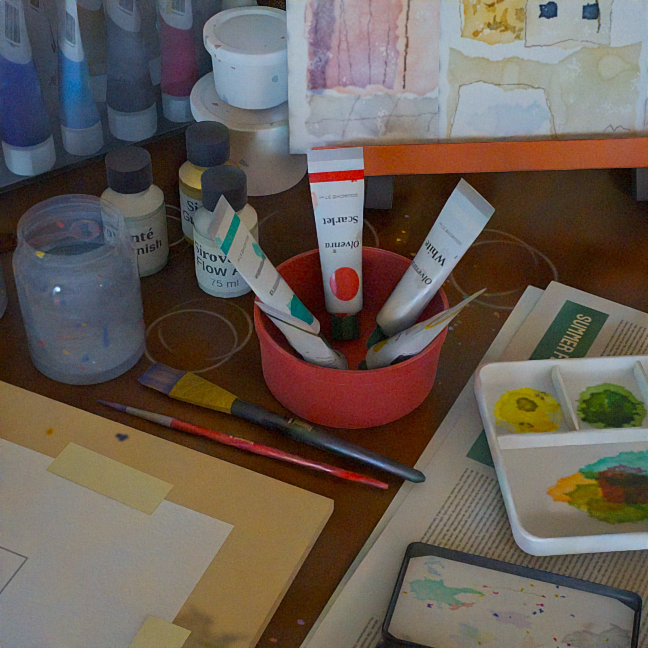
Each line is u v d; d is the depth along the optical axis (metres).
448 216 0.764
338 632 0.646
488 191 0.939
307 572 0.677
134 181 0.810
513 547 0.689
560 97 0.881
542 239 0.897
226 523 0.688
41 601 0.648
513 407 0.763
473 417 0.762
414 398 0.758
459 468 0.731
